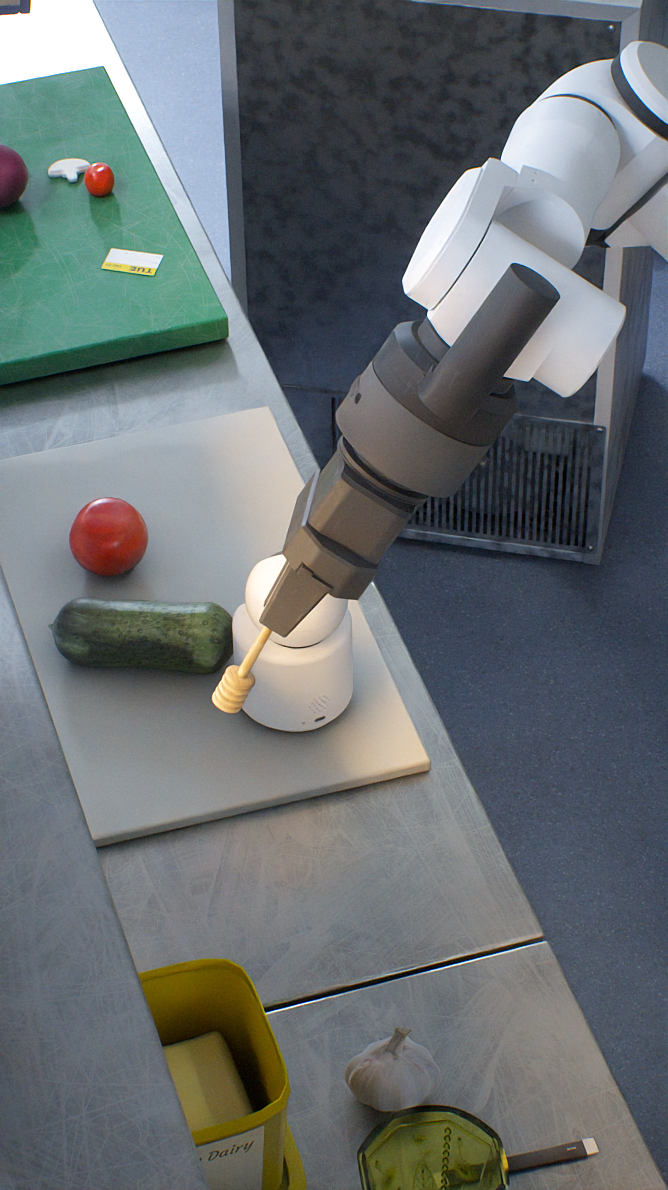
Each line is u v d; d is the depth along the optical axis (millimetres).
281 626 1655
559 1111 1800
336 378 3373
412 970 1894
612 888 3111
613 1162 1770
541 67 2996
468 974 1887
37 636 2127
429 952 1902
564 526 3457
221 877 1956
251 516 2229
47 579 2176
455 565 3520
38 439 2325
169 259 2469
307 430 3441
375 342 3319
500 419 1572
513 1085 1816
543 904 3094
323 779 2010
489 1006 1866
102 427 2336
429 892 1943
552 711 3322
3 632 1058
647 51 1740
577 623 3436
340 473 1589
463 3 2962
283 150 3151
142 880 1955
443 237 1531
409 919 1924
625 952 3041
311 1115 1801
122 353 2393
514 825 3184
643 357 3763
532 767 3253
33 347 2375
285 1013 1864
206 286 2437
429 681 3363
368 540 1596
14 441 2323
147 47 4466
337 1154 1778
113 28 4511
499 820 3191
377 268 3240
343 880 1952
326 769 2017
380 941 1910
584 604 3462
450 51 3008
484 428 1569
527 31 2968
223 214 4111
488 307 1507
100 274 2453
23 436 2328
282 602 1648
